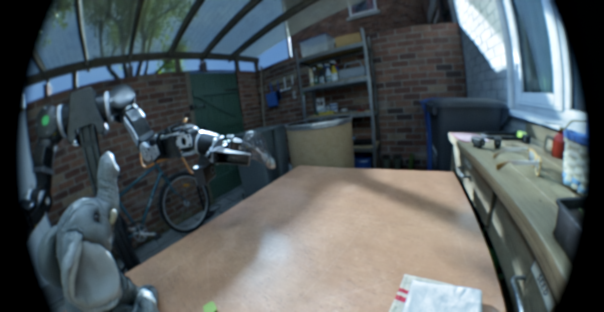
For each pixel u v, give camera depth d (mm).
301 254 343
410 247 292
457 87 1497
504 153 381
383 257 291
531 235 123
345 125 1270
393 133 2098
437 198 413
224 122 2599
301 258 333
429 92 1716
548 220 105
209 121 2394
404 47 1729
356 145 2162
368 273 267
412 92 1832
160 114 1748
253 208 561
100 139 1120
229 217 521
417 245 291
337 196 554
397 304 195
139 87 1476
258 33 2266
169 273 294
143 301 162
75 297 60
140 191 1542
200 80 2212
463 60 1366
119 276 141
